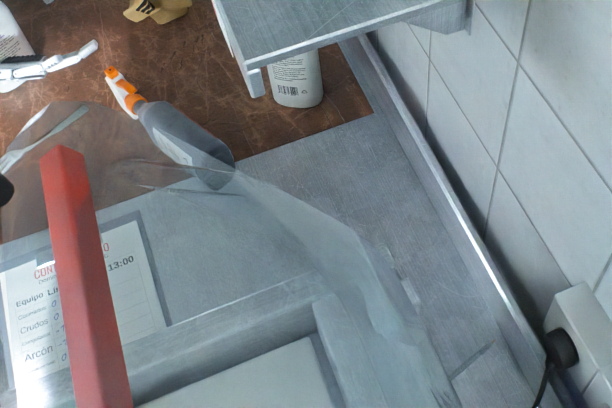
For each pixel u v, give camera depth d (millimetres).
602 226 692
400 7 580
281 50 557
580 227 738
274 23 574
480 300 1033
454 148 1049
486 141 915
